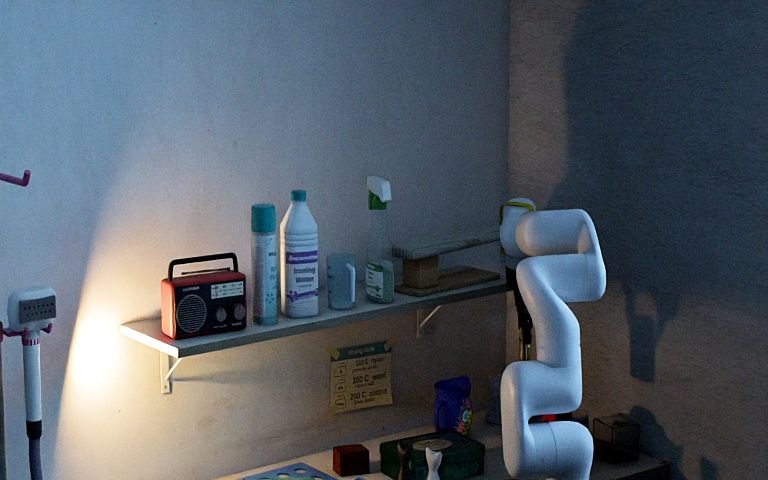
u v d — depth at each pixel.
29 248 3.132
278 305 3.369
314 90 3.452
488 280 3.503
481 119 3.721
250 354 3.454
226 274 3.144
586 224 2.884
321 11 3.434
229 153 3.355
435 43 3.616
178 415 3.374
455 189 3.707
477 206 3.751
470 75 3.685
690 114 3.254
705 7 3.190
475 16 3.669
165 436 3.364
